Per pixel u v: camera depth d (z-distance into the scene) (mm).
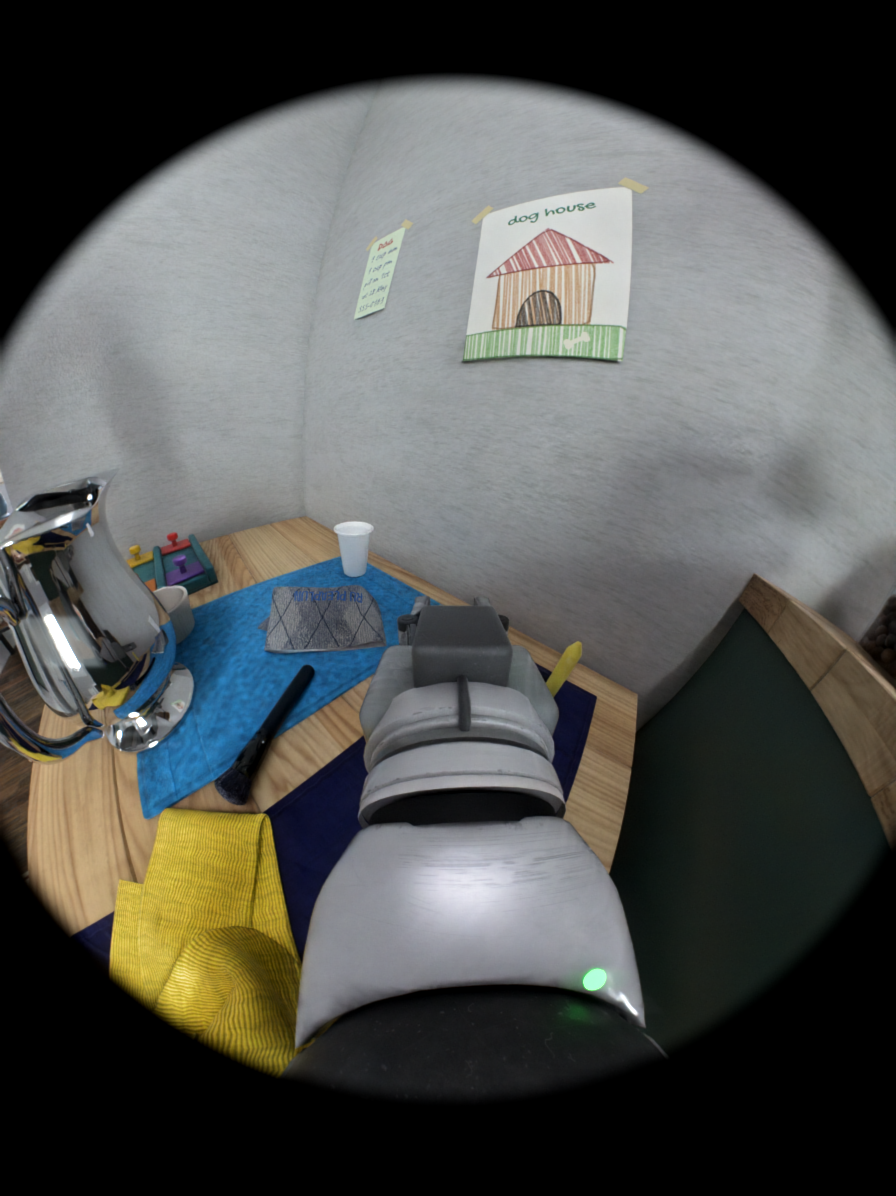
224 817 97
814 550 104
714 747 135
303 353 458
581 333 179
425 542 444
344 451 498
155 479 323
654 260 88
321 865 102
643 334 144
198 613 268
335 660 266
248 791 122
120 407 187
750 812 64
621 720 245
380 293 282
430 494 399
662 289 105
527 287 179
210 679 195
